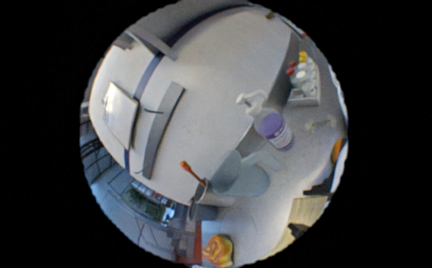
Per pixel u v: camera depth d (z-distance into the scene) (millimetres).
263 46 168
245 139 244
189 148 254
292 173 116
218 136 250
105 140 212
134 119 212
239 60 189
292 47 137
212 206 247
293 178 107
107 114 167
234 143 261
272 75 204
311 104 114
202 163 273
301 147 122
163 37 115
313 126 101
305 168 92
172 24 86
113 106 165
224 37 159
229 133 250
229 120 239
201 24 130
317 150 78
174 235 734
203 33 149
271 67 195
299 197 69
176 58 168
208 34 152
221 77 203
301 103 147
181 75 193
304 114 138
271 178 161
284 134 133
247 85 213
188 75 195
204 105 223
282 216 71
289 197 89
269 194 137
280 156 171
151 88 193
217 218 210
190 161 268
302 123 139
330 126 51
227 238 109
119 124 188
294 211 55
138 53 137
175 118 226
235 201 212
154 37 77
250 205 159
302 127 136
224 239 102
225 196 208
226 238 110
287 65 177
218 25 136
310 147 99
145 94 195
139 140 234
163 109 203
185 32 140
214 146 258
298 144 134
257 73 202
